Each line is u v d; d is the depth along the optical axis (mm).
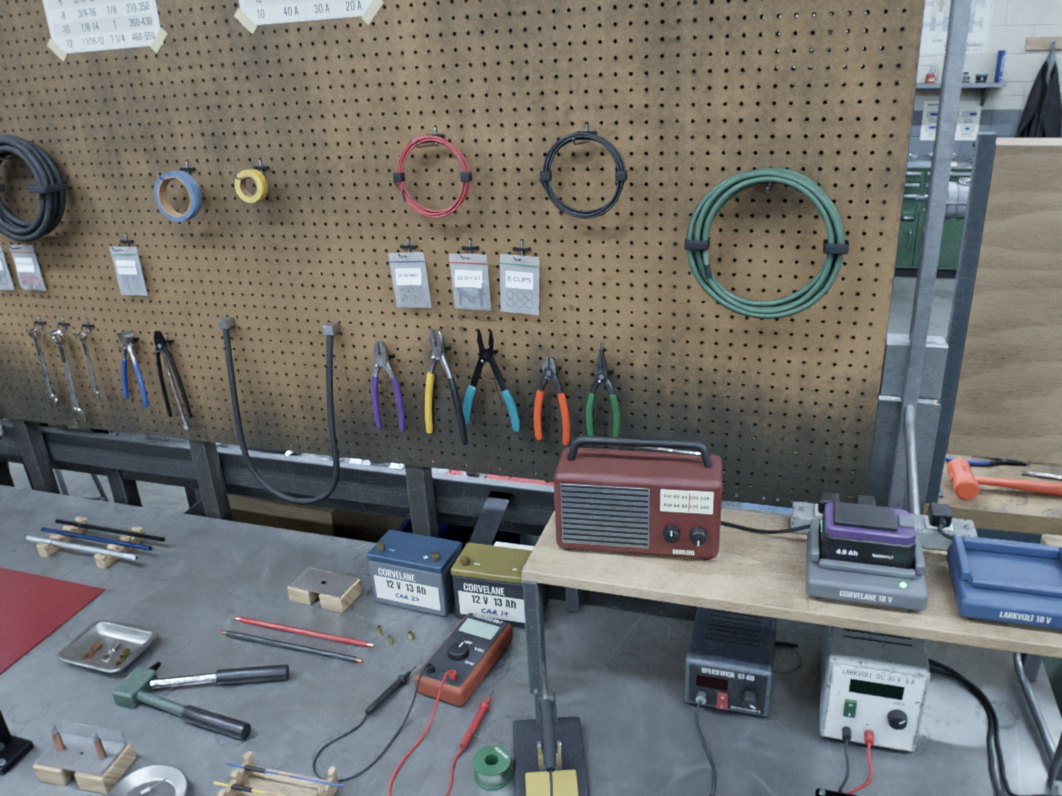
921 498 1490
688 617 1445
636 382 1552
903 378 1397
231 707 1301
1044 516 1675
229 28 1525
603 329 1531
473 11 1377
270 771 1142
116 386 1982
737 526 1273
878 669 1102
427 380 1674
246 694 1326
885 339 1379
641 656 1364
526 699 1288
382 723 1256
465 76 1425
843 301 1376
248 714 1285
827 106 1268
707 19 1272
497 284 1562
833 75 1248
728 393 1504
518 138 1439
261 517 2465
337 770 1175
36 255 1898
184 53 1574
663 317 1486
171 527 1818
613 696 1284
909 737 1127
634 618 1455
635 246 1450
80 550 1748
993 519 1711
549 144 1426
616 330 1524
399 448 1791
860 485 1494
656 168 1386
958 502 1744
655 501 1171
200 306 1804
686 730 1212
